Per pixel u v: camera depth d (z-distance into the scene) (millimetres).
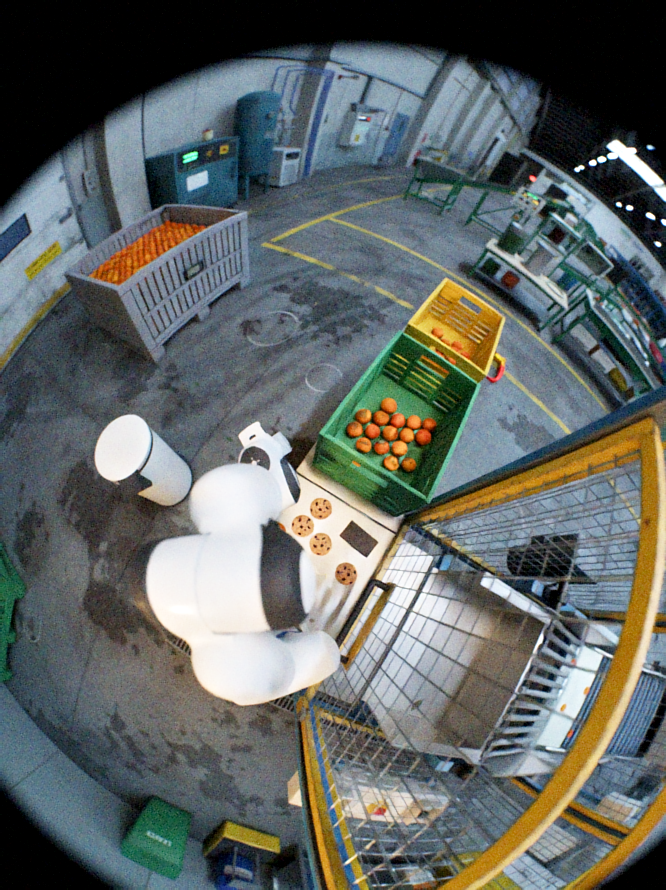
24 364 1213
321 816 259
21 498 1104
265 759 1218
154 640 1253
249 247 2025
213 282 1535
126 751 947
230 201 1983
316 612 841
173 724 1137
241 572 238
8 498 1049
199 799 980
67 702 893
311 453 946
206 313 1718
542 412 2322
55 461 1257
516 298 2526
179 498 1421
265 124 1022
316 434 1741
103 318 1269
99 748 863
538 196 1973
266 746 1248
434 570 956
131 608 1257
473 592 961
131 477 905
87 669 1048
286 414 1725
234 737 1218
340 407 717
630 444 221
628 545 2364
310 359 1851
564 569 748
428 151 4171
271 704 1330
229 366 1707
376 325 2062
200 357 1673
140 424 940
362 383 757
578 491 2235
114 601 1232
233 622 236
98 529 1291
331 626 841
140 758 966
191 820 870
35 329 1272
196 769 1071
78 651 1058
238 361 1729
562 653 909
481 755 609
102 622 1174
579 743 108
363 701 874
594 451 274
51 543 1154
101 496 1334
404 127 2631
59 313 1394
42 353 1299
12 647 791
